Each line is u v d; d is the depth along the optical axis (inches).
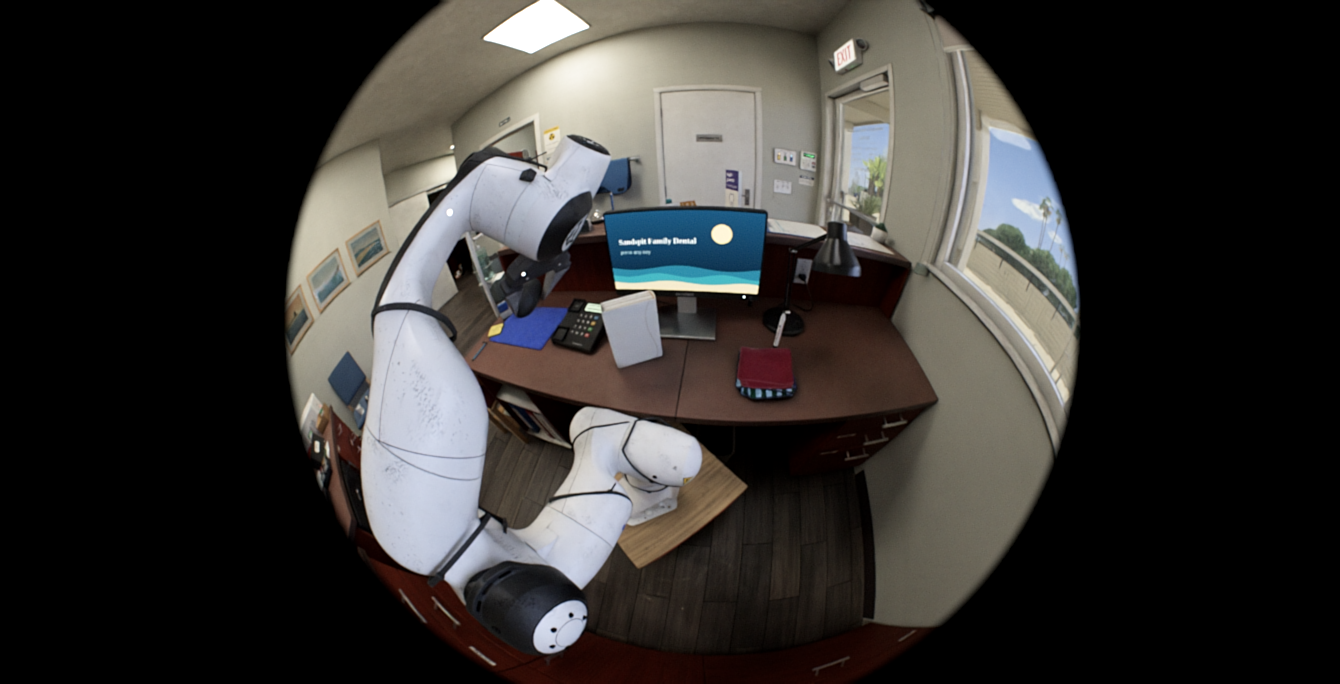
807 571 21.35
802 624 11.55
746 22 28.57
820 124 49.44
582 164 8.29
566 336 31.58
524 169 6.77
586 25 25.29
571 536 6.68
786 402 23.26
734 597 19.94
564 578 3.65
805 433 34.64
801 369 26.71
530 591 2.26
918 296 25.54
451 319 93.63
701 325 33.56
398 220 56.93
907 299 28.67
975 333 12.77
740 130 57.86
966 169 9.57
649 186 73.68
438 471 2.47
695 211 25.16
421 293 4.02
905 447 23.26
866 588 12.65
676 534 18.33
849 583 15.72
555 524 6.95
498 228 6.96
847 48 17.77
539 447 45.46
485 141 58.29
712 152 64.28
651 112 56.38
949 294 18.02
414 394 2.63
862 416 20.52
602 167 9.49
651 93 51.69
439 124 38.87
